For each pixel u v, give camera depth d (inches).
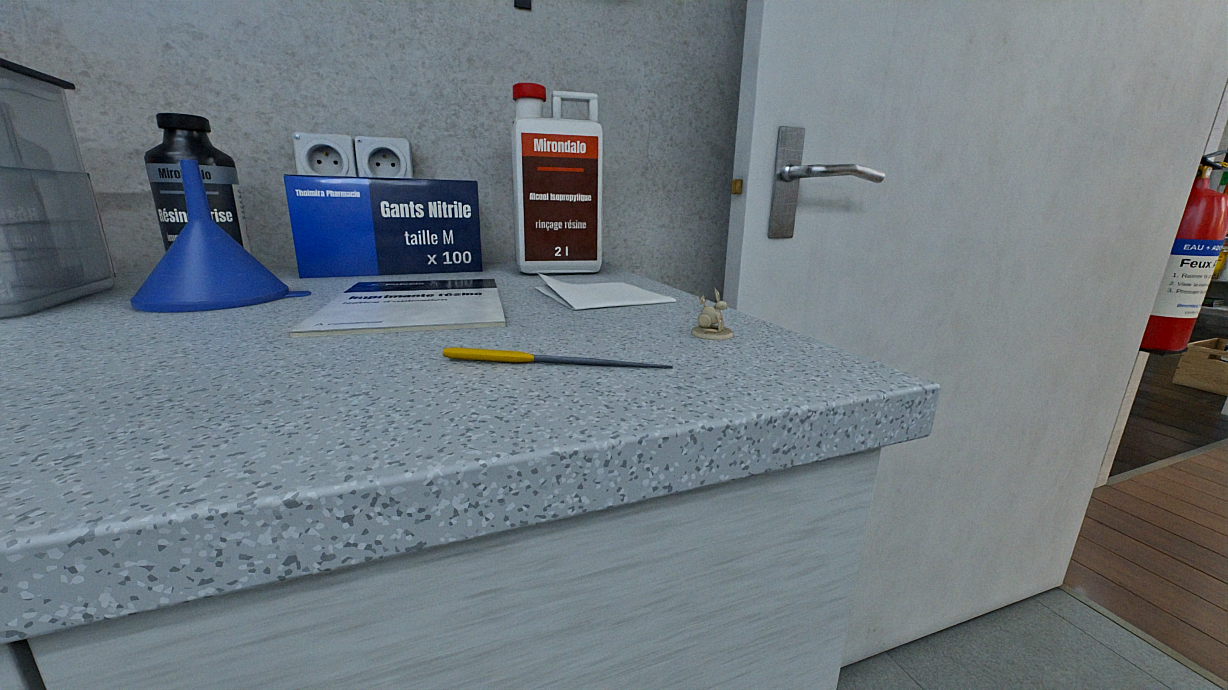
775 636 11.90
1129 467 73.13
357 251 22.93
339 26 24.04
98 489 6.20
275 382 9.86
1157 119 35.34
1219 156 186.74
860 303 30.40
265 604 7.17
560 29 27.75
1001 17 28.26
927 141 28.83
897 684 39.20
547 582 8.95
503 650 8.98
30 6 20.15
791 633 12.11
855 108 26.57
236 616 7.06
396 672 8.27
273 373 10.35
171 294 15.57
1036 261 34.98
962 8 27.20
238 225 20.72
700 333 13.72
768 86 24.53
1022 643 43.11
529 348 12.44
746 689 12.03
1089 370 40.94
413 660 8.33
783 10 23.75
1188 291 50.14
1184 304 50.51
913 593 40.87
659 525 9.59
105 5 20.93
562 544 8.85
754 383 10.30
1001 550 43.79
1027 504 43.22
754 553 10.84
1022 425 39.77
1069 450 43.21
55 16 20.48
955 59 27.95
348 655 7.86
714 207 34.38
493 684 9.10
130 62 21.66
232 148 23.74
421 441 7.58
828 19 24.67
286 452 7.18
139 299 15.67
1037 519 44.48
